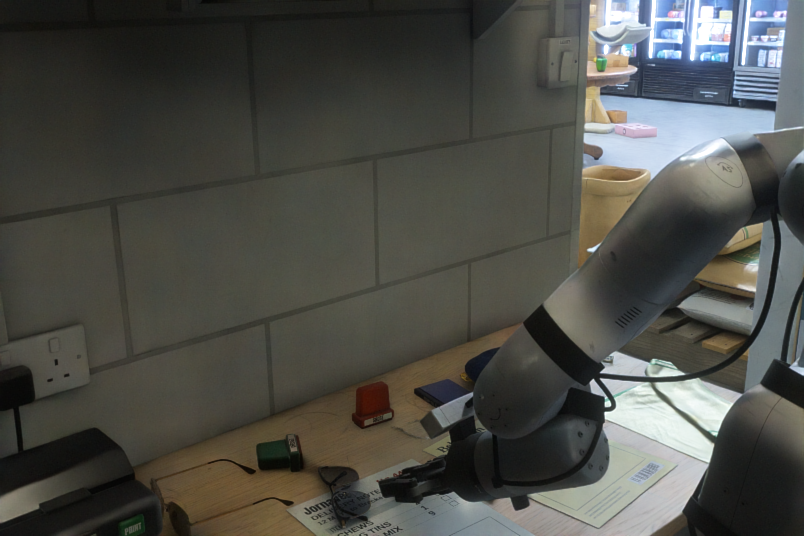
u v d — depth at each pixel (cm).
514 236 174.9
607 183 383.9
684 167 75.5
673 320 348.0
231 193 129.9
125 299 122.3
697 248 76.1
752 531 71.9
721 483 73.8
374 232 150.1
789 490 68.9
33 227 111.8
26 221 111.1
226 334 134.6
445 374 157.7
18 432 113.4
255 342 138.6
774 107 1042.2
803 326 270.6
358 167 144.8
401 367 160.8
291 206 137.6
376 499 119.2
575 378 82.5
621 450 130.9
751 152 78.6
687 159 76.5
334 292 147.1
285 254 138.8
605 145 811.0
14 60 106.0
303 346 145.2
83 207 115.6
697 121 944.4
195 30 120.6
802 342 271.9
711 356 327.2
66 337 116.7
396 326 158.4
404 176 152.0
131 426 127.2
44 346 115.0
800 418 68.1
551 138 176.0
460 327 170.0
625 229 79.4
